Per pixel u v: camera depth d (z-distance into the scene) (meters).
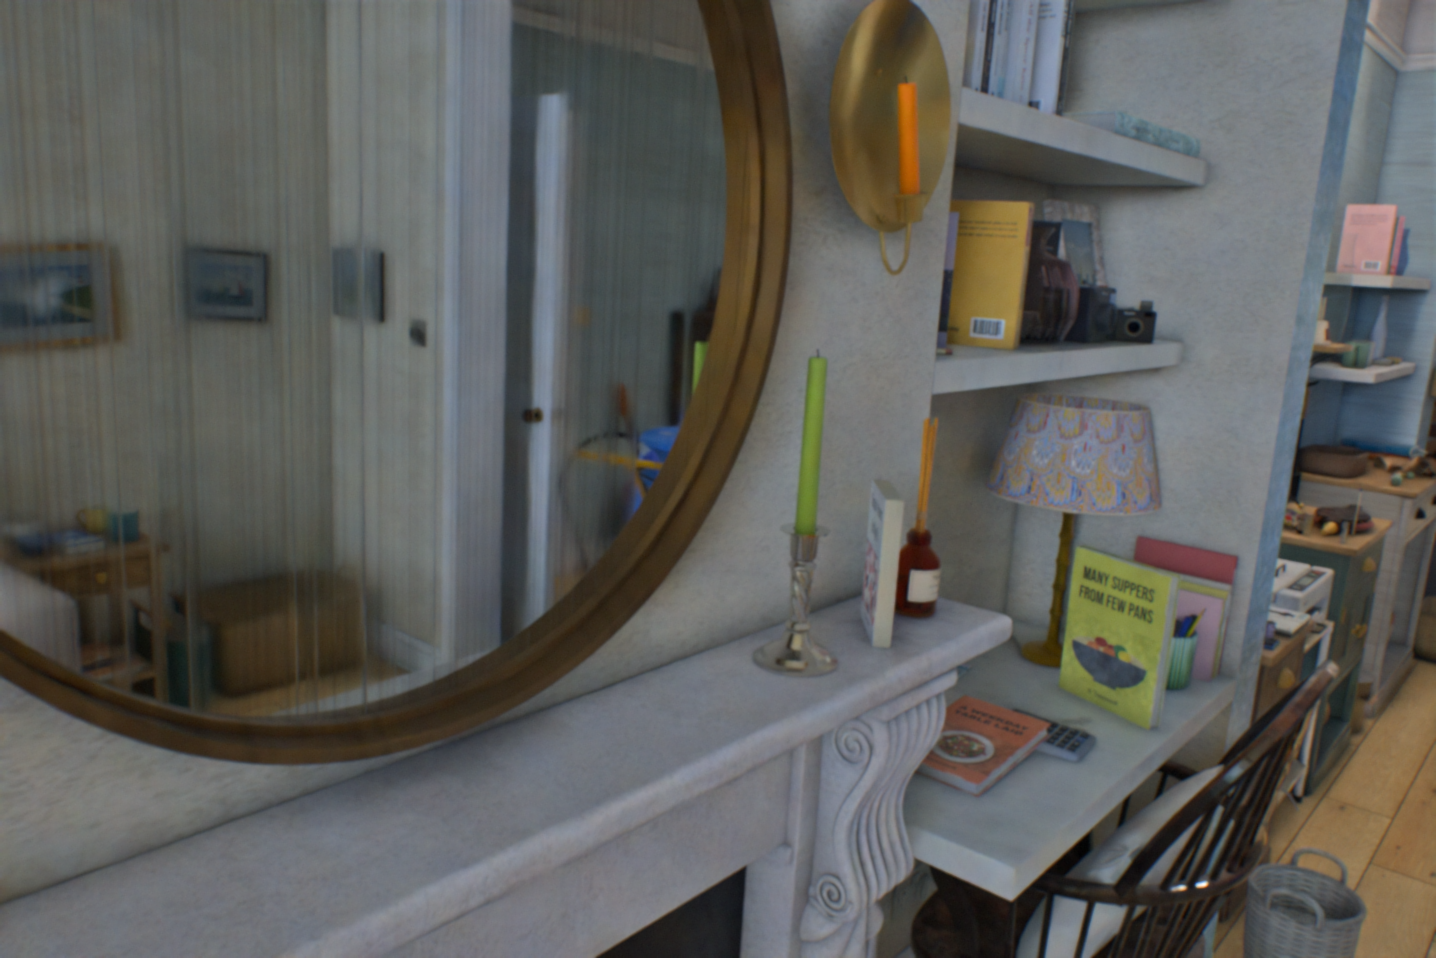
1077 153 1.625
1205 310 2.101
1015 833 1.509
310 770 0.809
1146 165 1.830
